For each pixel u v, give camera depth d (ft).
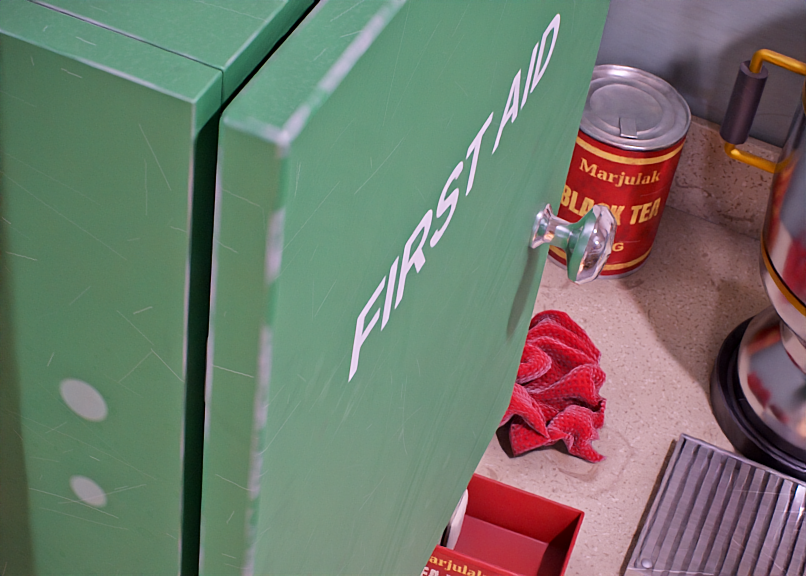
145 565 1.360
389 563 2.001
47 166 1.081
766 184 4.563
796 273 3.657
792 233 3.622
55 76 1.021
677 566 3.751
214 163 1.059
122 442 1.255
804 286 3.649
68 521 1.368
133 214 1.076
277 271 1.064
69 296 1.163
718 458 4.010
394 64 1.146
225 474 1.227
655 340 4.351
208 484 1.246
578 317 4.377
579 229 2.083
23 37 1.013
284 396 1.198
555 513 3.715
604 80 4.367
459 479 2.344
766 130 4.500
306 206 1.068
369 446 1.589
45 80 1.028
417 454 1.892
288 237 1.055
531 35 1.603
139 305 1.135
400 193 1.314
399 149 1.255
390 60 1.132
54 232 1.123
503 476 3.944
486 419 2.383
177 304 1.117
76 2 1.045
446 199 1.501
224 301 1.097
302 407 1.264
